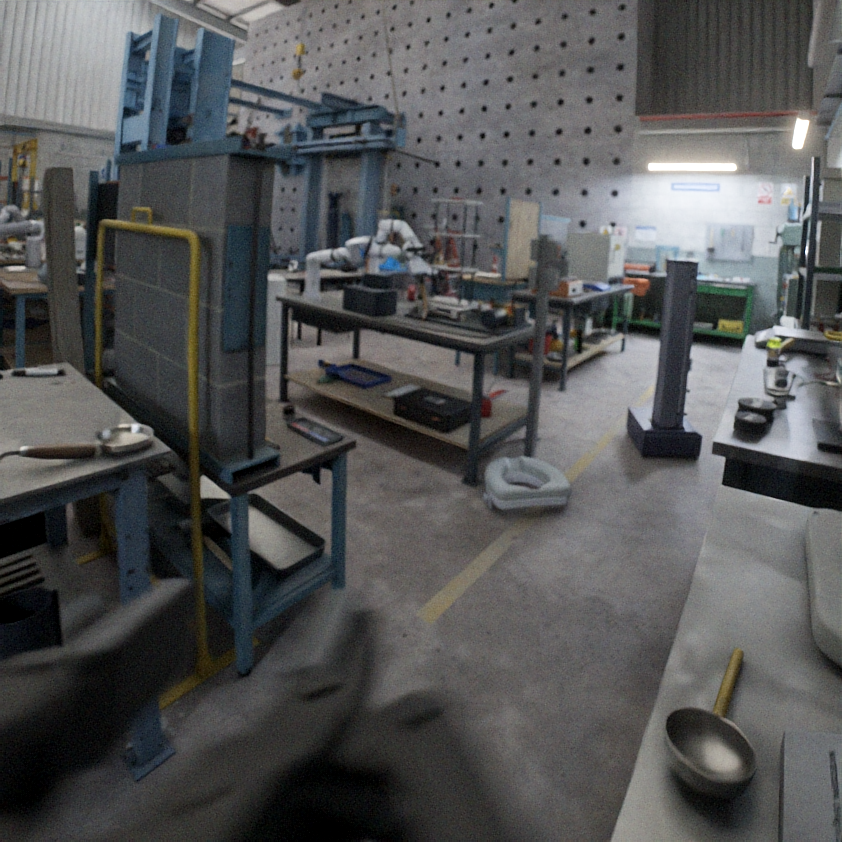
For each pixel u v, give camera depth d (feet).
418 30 31.361
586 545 6.177
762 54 33.071
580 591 5.264
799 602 1.721
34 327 11.823
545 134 26.141
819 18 6.425
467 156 28.912
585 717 3.647
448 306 9.147
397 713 0.219
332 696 0.229
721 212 21.177
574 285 13.477
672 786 1.054
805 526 2.258
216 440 3.793
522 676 4.056
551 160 25.917
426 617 4.737
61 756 0.213
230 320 3.788
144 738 2.908
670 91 36.705
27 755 0.201
